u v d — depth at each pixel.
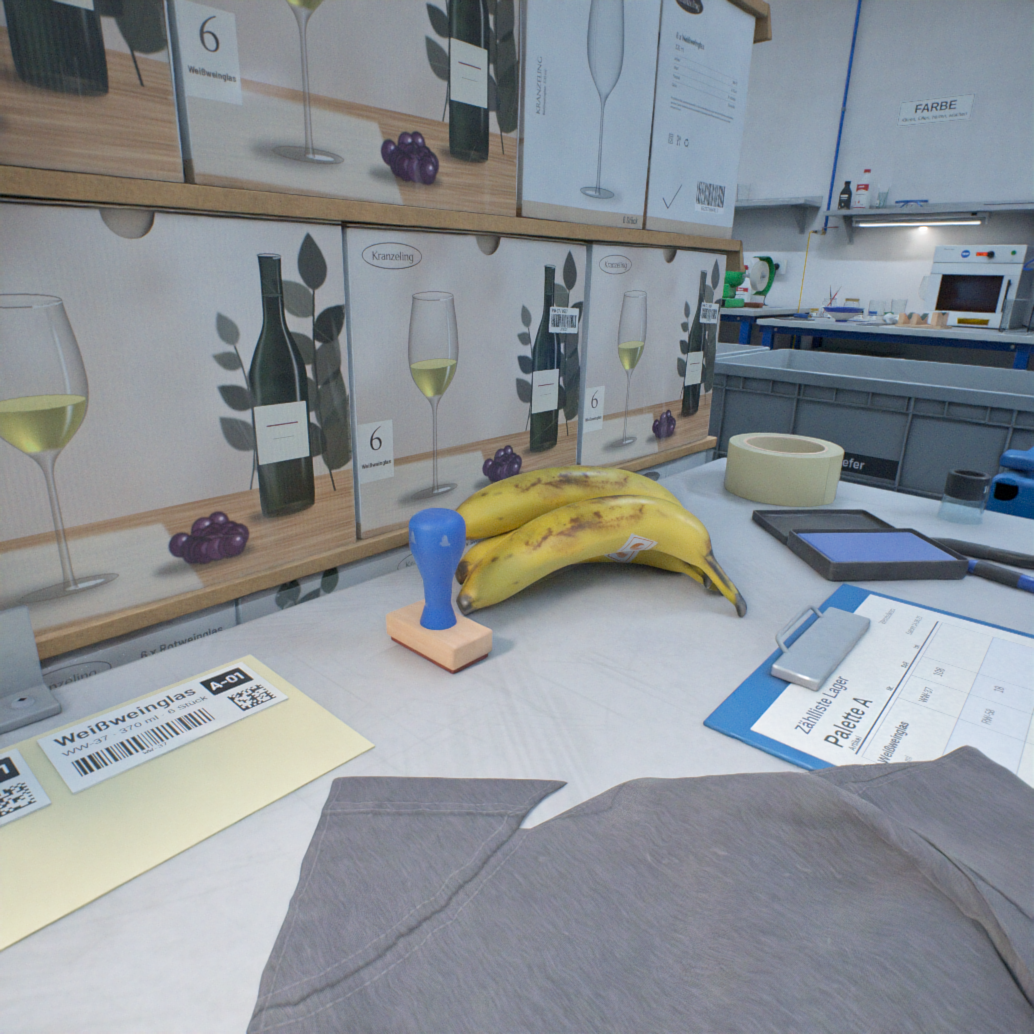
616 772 0.324
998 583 0.537
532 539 0.466
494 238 0.576
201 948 0.236
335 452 0.506
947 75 3.475
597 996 0.220
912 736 0.349
